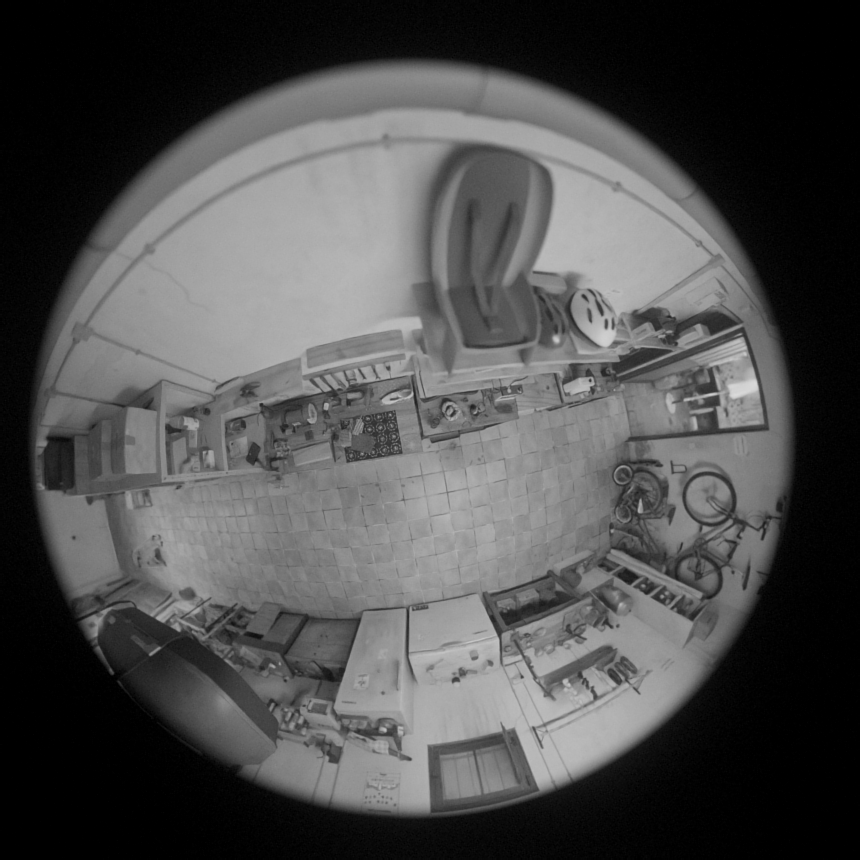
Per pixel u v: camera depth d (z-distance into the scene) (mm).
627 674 573
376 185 267
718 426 1732
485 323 503
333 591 2251
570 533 2293
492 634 1474
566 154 150
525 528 2308
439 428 1517
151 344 430
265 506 2334
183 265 265
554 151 153
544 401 1562
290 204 259
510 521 2318
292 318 667
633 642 937
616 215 261
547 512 2321
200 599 2128
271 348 813
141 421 540
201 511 2318
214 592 2206
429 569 2278
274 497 2344
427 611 2036
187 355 601
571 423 2404
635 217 238
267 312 587
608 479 2342
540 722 648
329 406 1532
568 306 569
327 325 776
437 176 257
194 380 799
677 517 1431
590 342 549
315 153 161
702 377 1715
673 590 1008
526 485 2350
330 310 688
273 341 767
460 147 185
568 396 1556
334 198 278
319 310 670
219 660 364
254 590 2232
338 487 2356
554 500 2331
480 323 503
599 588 1688
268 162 149
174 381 719
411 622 1877
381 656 1405
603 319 469
